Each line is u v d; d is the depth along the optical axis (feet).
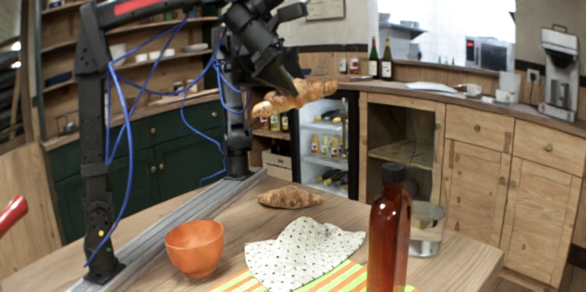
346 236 2.571
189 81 8.141
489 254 2.421
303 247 2.346
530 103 6.591
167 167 7.362
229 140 3.221
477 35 15.691
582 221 6.727
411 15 14.863
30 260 6.477
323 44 9.769
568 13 5.182
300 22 9.957
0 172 5.333
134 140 6.543
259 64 1.835
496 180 6.110
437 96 6.215
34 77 5.309
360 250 2.490
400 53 15.052
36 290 2.096
